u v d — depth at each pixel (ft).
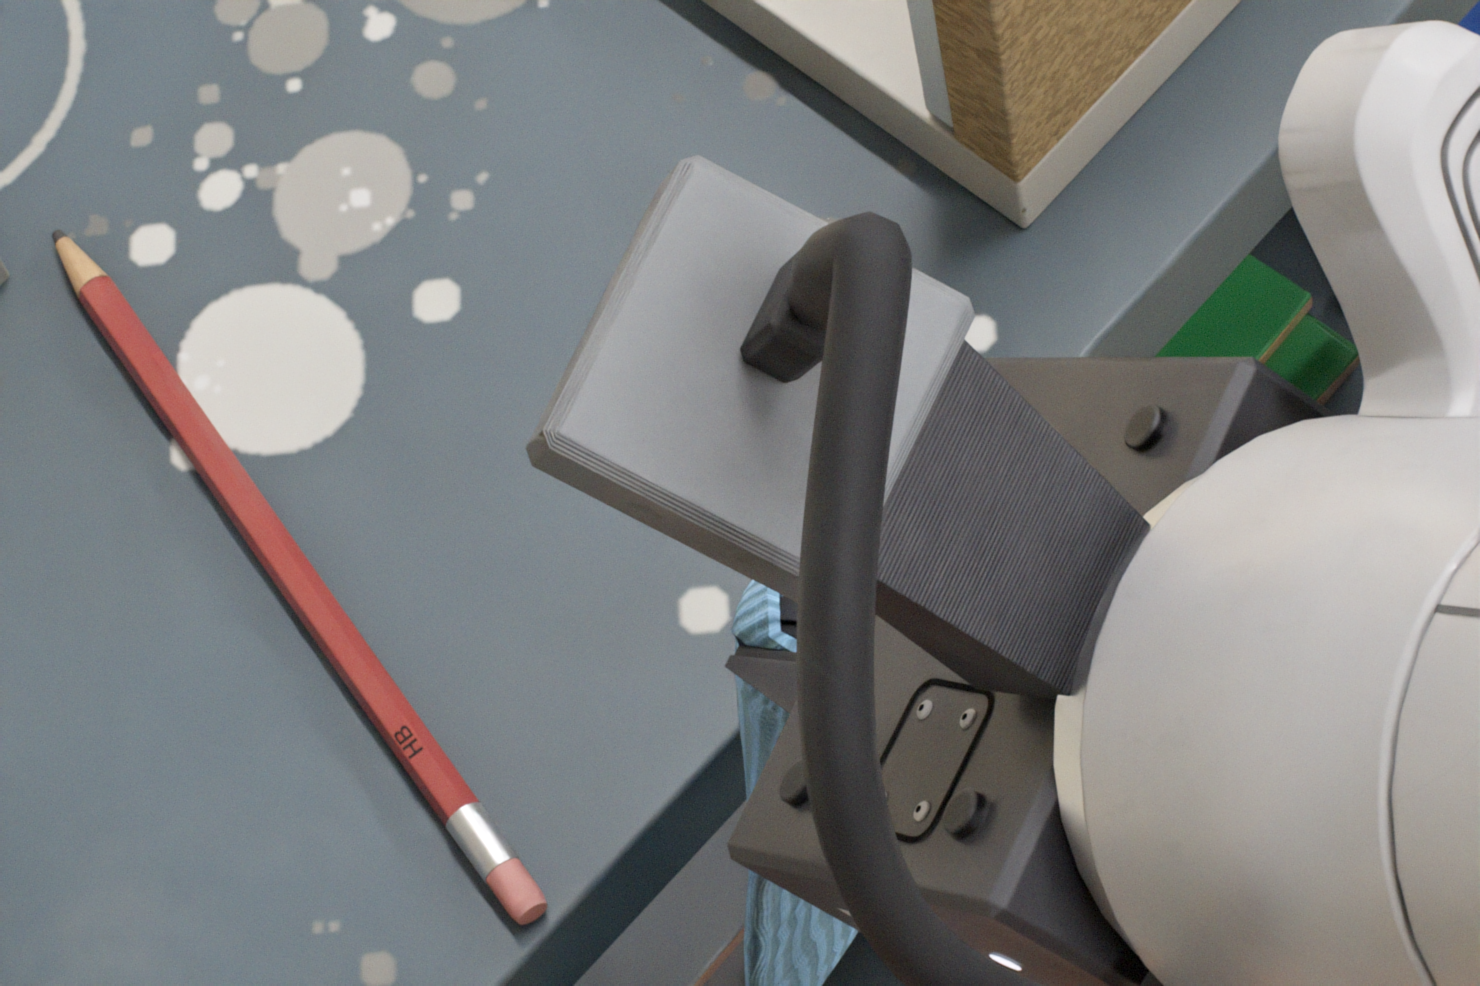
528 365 2.449
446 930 2.300
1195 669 1.373
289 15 2.579
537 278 2.474
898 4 2.455
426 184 2.514
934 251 2.445
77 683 2.399
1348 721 1.304
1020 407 1.421
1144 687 1.397
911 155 2.476
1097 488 1.456
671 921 3.115
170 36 2.588
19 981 2.321
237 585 2.412
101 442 2.467
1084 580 1.459
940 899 1.500
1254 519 1.393
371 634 2.386
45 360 2.497
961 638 1.433
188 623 2.406
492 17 2.557
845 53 2.445
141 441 2.463
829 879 1.575
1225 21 2.487
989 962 1.354
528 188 2.503
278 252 2.507
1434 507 1.330
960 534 1.411
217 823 2.348
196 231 2.522
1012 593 1.434
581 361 1.364
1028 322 2.416
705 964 3.096
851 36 2.449
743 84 2.514
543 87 2.533
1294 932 1.340
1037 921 1.473
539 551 2.395
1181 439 1.522
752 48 2.524
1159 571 1.418
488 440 2.431
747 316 1.374
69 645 2.410
